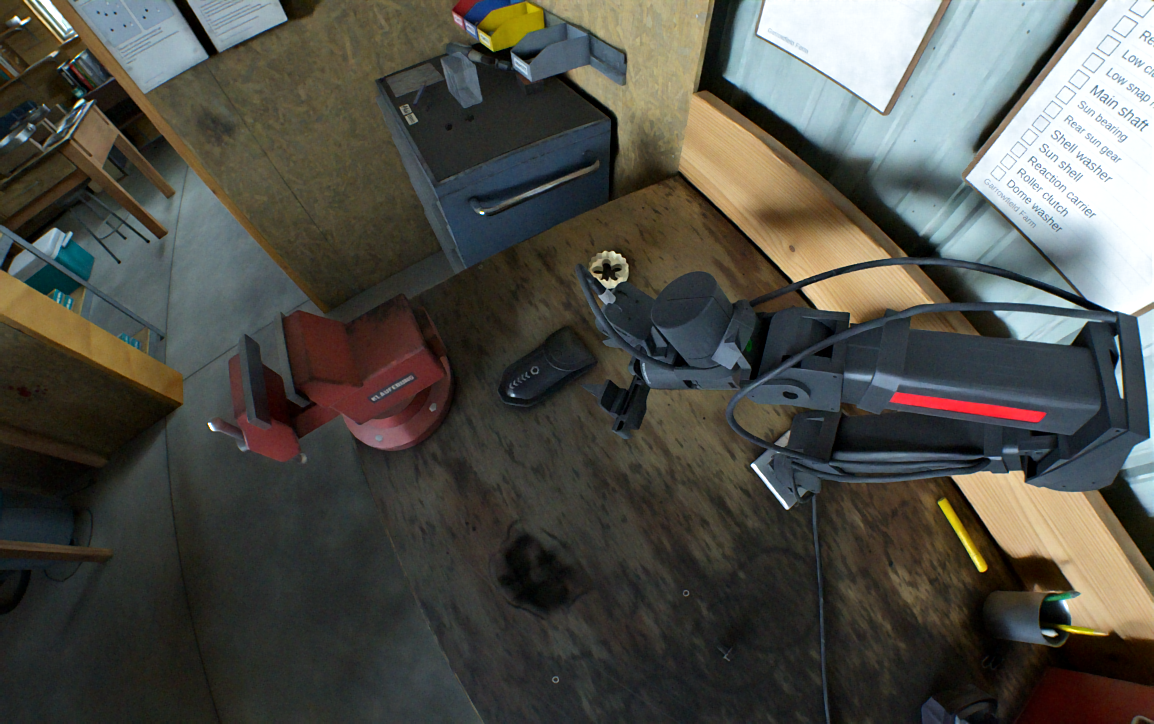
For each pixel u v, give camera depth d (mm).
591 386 467
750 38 600
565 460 548
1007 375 202
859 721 376
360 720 1017
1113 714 246
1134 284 214
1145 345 280
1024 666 375
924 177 474
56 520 1079
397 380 486
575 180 875
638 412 426
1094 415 165
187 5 620
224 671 1034
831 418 401
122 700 913
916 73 400
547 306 658
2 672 854
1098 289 245
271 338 1693
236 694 1002
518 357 618
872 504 509
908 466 299
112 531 1222
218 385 1577
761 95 655
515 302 662
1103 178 207
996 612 397
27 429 993
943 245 502
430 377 526
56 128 1362
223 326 1730
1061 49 192
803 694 400
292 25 822
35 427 1017
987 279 451
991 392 205
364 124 1204
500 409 581
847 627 435
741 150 618
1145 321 274
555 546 497
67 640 976
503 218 940
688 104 662
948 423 293
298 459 555
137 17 551
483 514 514
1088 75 184
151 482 1345
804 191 551
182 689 977
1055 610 347
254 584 1199
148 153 2706
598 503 522
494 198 875
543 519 512
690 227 738
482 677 419
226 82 821
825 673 405
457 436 562
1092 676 301
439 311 656
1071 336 370
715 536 500
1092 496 315
